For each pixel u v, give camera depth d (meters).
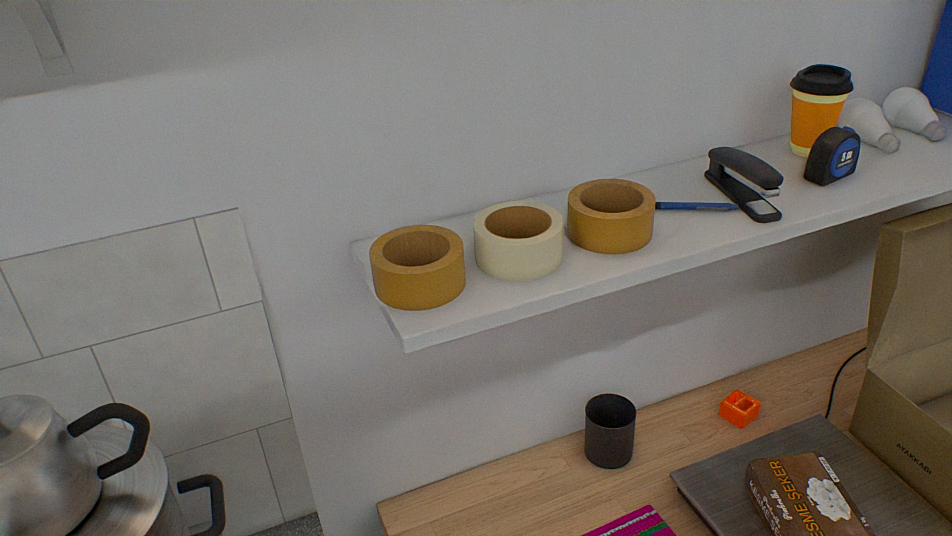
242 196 0.858
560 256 0.862
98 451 0.785
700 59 1.016
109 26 0.721
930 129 1.082
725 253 0.896
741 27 1.016
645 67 0.987
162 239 0.839
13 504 0.648
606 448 1.196
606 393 1.237
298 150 0.857
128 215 0.818
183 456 0.997
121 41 0.732
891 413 1.161
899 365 1.216
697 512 1.125
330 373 1.033
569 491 1.189
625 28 0.946
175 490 1.019
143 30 0.735
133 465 0.769
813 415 1.240
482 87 0.909
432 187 0.950
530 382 1.200
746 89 1.074
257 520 1.106
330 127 0.858
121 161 0.787
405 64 0.856
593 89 0.972
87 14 0.709
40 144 0.749
